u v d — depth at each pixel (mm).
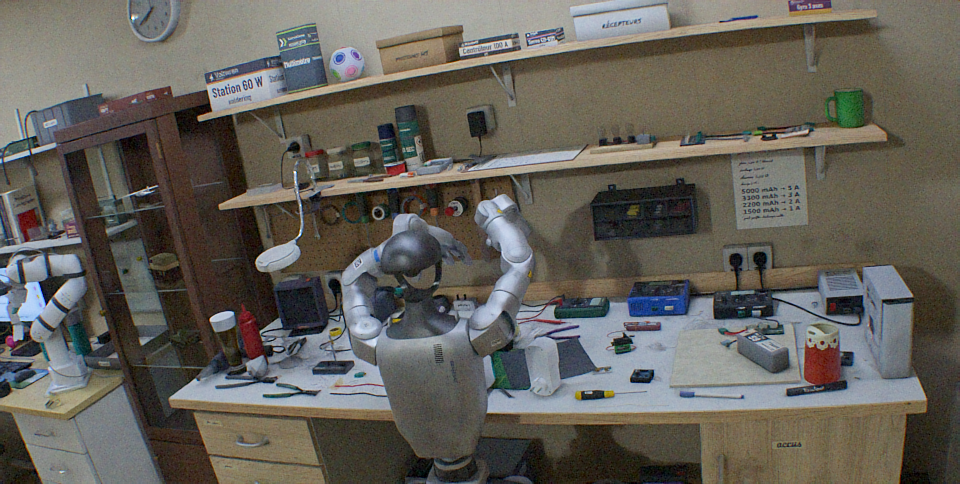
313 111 2371
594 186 2132
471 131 2114
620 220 1983
